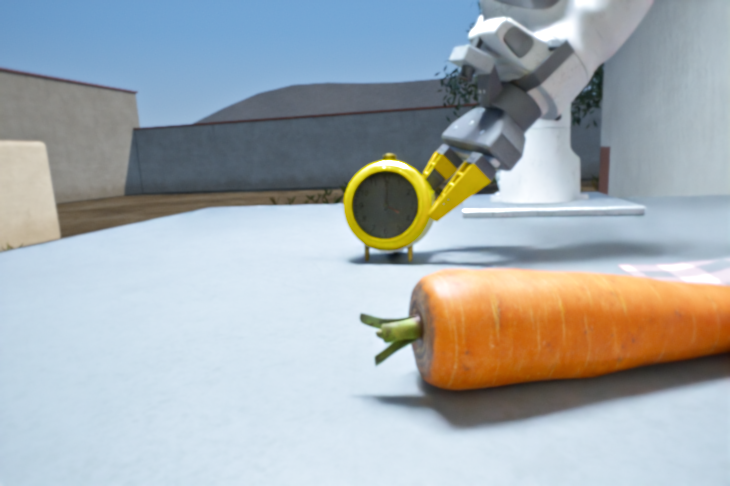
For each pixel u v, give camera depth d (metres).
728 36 1.531
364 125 13.719
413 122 13.375
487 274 0.233
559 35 0.480
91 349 0.313
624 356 0.229
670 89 1.994
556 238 0.619
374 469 0.180
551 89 0.483
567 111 0.883
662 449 0.183
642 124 2.335
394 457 0.186
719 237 0.576
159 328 0.348
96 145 13.994
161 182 15.666
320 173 14.306
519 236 0.646
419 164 13.555
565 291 0.226
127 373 0.274
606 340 0.224
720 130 1.583
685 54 1.849
